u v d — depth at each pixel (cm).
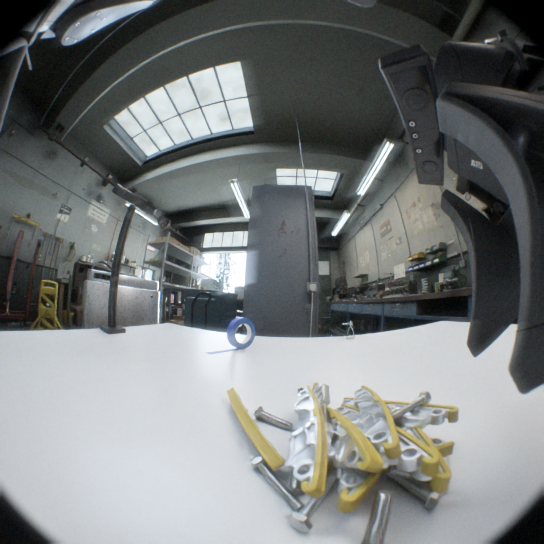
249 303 106.4
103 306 75.8
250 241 114.1
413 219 162.3
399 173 169.1
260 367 24.8
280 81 111.1
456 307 90.8
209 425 8.9
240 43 52.6
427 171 8.0
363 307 217.0
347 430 5.4
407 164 144.0
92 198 178.9
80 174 128.6
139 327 37.9
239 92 145.0
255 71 94.7
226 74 107.7
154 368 16.9
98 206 201.1
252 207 119.3
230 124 214.0
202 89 126.8
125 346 20.8
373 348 30.9
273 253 111.3
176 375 17.0
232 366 24.2
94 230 203.8
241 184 365.4
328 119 170.2
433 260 118.6
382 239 257.2
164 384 13.7
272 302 105.5
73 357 8.9
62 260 129.1
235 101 162.7
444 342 20.9
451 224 95.5
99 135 109.8
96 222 205.6
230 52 63.1
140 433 5.2
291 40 49.9
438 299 99.6
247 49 61.6
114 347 18.3
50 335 9.2
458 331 23.9
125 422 5.4
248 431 7.5
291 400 14.4
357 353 29.3
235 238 588.3
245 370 23.0
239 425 9.6
